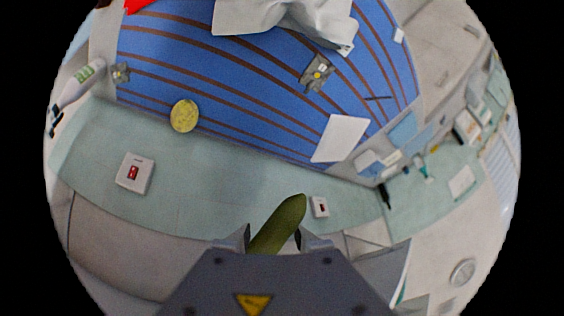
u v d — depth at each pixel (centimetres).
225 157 40.1
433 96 43.3
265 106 34.7
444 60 30.2
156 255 14.6
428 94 46.4
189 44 18.1
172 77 22.5
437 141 60.0
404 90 32.2
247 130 40.4
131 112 23.7
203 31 17.0
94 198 8.2
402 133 47.9
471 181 32.6
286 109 36.4
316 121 41.1
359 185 96.0
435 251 43.2
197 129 36.5
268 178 46.0
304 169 62.0
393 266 19.8
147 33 11.4
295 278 5.8
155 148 26.2
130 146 20.8
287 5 13.2
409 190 87.5
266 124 39.6
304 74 28.1
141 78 18.9
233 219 30.8
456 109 37.9
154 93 23.6
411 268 54.3
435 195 63.7
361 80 30.4
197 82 25.7
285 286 5.1
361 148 56.6
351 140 48.6
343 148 52.1
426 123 48.1
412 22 44.1
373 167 56.3
